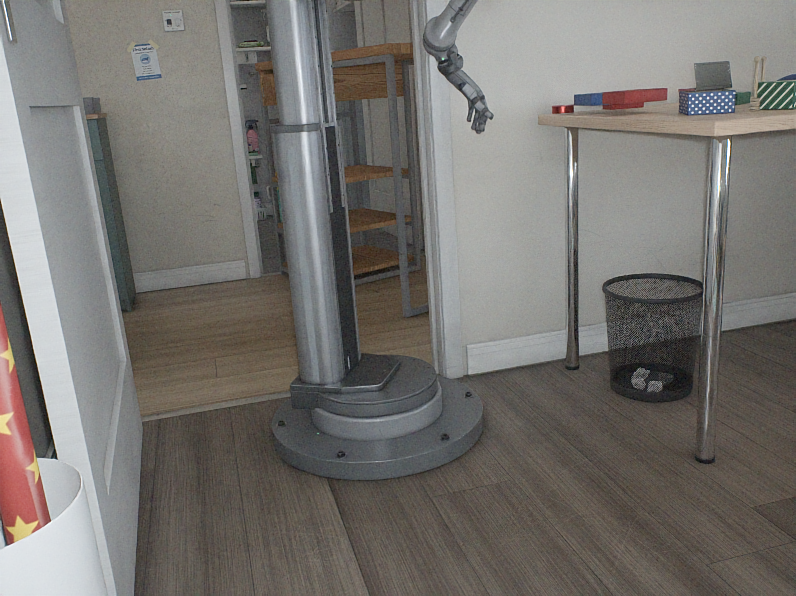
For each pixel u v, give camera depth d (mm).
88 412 1113
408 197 4002
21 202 946
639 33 2077
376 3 3960
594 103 1860
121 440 1469
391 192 4222
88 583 723
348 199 4701
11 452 697
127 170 3295
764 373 2058
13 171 934
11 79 917
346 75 3080
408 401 1734
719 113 1543
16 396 696
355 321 1890
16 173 936
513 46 1988
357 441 1727
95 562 744
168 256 3436
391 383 1808
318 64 1632
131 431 1680
